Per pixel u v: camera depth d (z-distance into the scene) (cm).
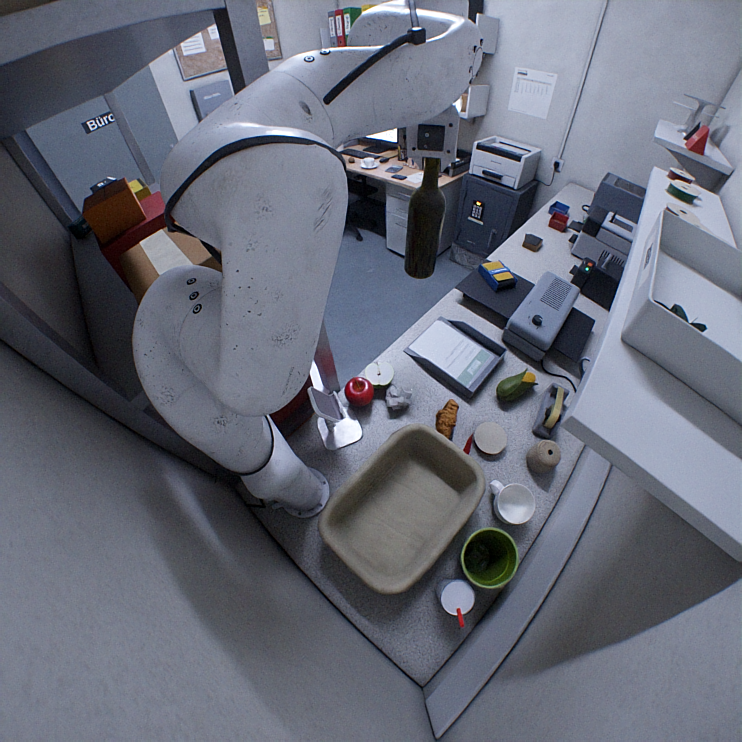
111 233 43.6
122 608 14.3
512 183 169.6
